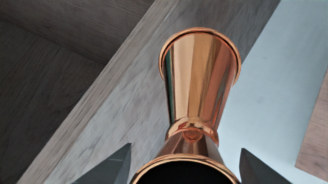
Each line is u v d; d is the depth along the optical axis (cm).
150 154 59.3
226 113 78.7
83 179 20.8
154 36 46.8
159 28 47.0
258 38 85.7
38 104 76.9
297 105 79.0
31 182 39.8
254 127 77.3
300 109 78.6
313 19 87.3
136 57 45.4
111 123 46.1
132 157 54.4
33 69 80.1
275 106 79.0
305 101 79.3
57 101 77.0
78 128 42.0
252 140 76.3
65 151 41.0
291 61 83.1
